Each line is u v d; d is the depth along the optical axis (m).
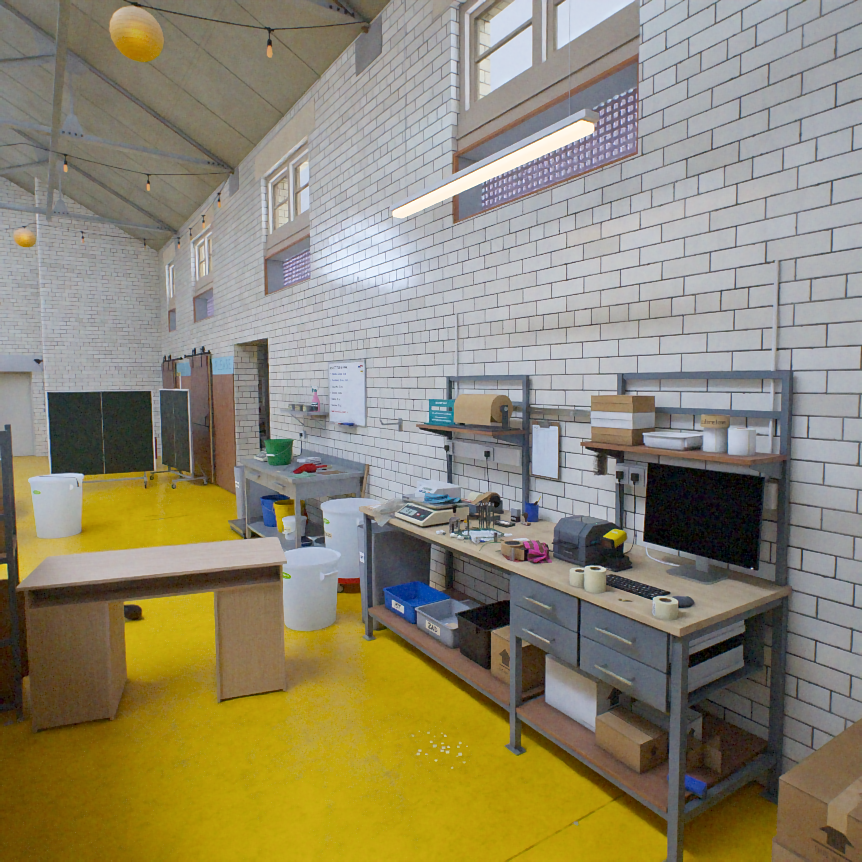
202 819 2.392
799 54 2.316
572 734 2.577
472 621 3.413
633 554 2.873
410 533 3.536
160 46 4.164
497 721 3.071
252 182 7.981
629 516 3.090
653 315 2.918
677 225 2.788
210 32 6.090
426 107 4.474
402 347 4.917
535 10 3.586
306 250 7.223
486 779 2.623
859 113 2.158
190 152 8.722
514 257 3.736
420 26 4.493
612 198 3.091
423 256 4.597
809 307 2.329
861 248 2.173
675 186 2.787
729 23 2.539
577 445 3.367
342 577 4.923
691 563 2.725
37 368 14.241
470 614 3.405
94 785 2.597
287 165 7.083
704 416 2.465
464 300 4.186
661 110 2.830
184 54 6.618
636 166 2.961
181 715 3.144
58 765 2.734
